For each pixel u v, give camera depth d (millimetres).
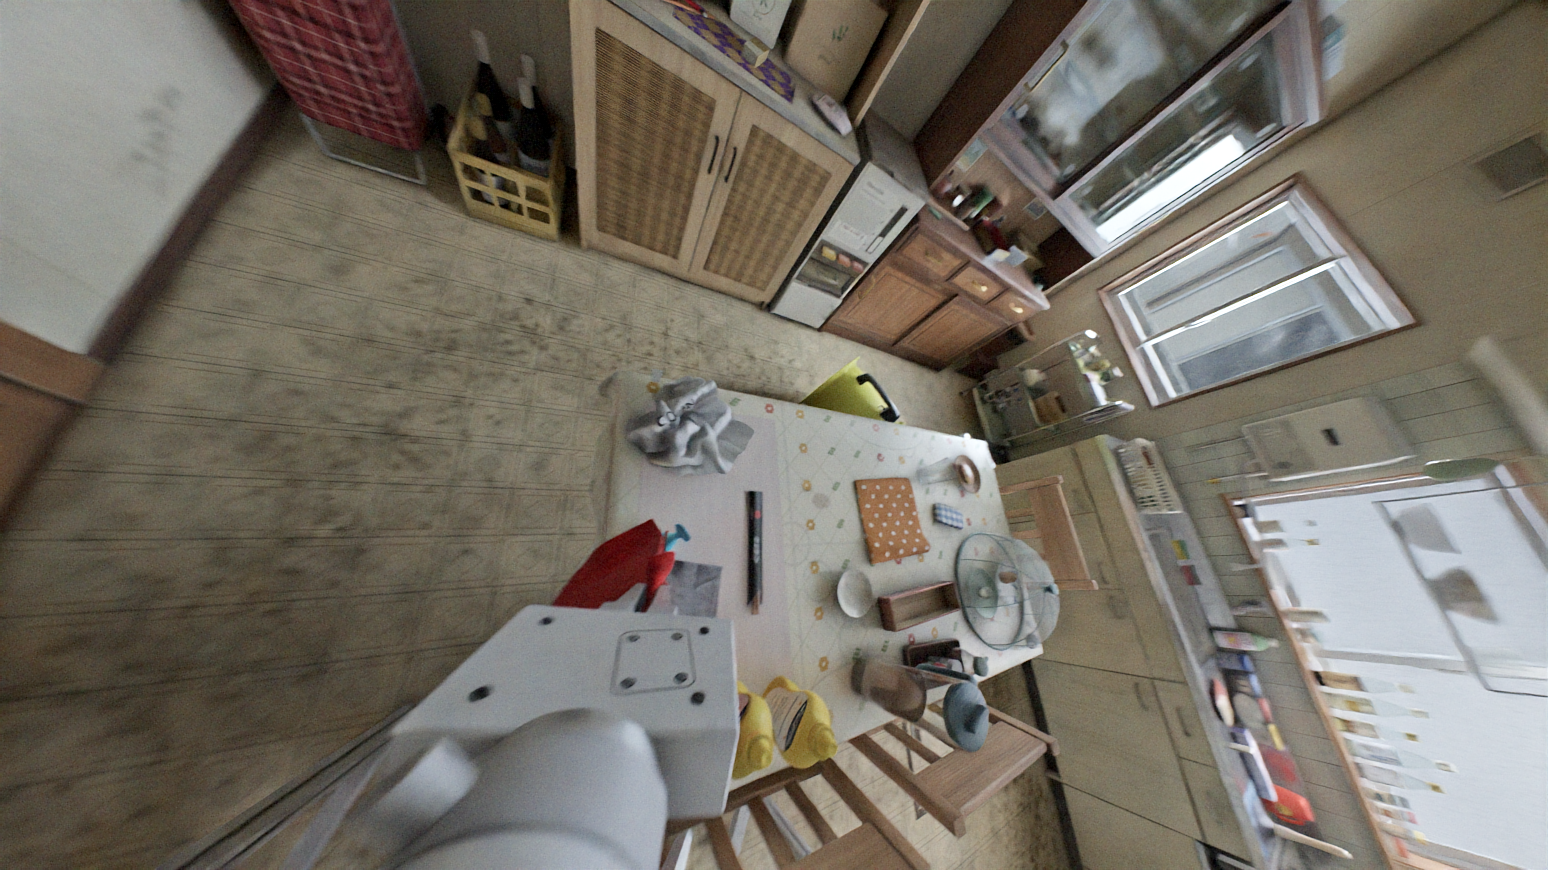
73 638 622
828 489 810
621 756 107
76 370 691
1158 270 2025
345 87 938
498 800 85
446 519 955
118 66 698
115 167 714
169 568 703
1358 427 1304
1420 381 1255
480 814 82
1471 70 1196
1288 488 1512
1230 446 1673
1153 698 1490
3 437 617
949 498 1042
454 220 1214
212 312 848
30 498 643
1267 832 1223
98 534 671
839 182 1234
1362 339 1372
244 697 701
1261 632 1536
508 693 134
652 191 1213
